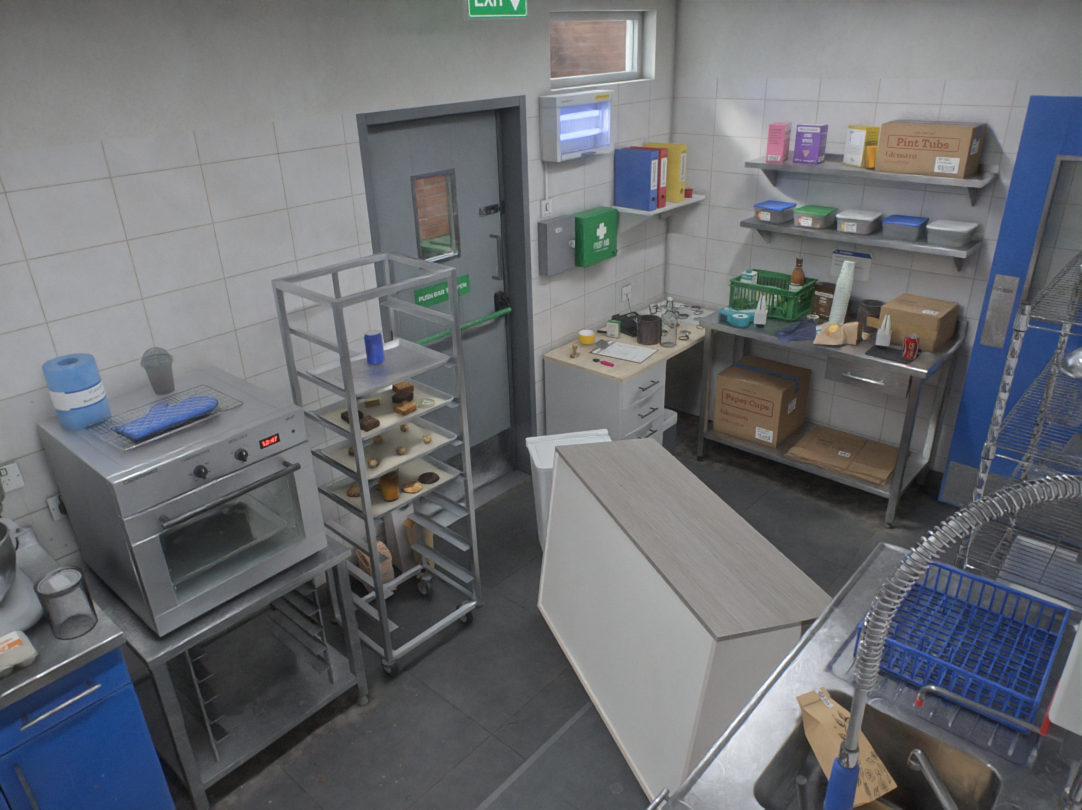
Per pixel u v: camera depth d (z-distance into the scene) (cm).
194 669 253.0
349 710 303.7
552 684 312.4
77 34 229.4
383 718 299.6
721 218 465.9
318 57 287.6
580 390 421.8
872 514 412.7
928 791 181.2
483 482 448.1
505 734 290.9
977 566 370.7
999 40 345.1
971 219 376.7
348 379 255.1
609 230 430.0
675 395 530.6
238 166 276.2
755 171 441.6
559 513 318.2
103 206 247.1
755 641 220.1
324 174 302.4
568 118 391.8
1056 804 159.8
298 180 294.9
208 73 260.0
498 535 406.5
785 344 400.6
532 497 438.7
